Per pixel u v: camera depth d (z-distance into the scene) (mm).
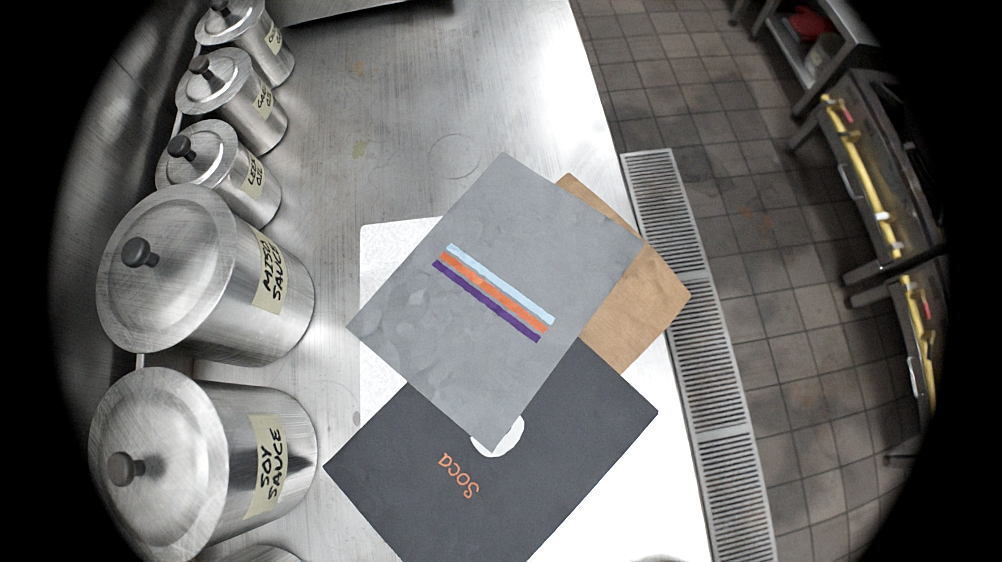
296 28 631
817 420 1132
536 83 564
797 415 1142
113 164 398
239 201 455
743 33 1605
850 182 1123
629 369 437
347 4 586
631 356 440
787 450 1114
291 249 505
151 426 280
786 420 1140
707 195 1374
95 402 341
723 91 1509
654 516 394
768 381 1178
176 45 510
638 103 1504
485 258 482
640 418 419
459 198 511
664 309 459
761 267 1287
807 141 1426
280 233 513
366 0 586
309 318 469
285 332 432
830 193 1357
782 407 1152
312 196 526
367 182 528
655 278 470
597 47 1601
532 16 606
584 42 1612
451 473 414
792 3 1670
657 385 433
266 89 509
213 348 357
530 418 425
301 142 555
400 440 426
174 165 416
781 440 1124
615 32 1624
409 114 558
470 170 525
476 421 426
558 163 522
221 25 486
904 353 1169
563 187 508
